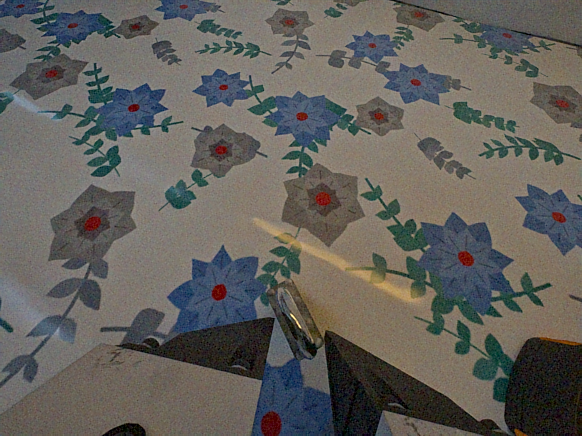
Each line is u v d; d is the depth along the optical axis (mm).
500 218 164
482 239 157
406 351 127
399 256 151
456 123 205
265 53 246
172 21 270
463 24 276
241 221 160
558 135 200
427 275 146
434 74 234
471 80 231
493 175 181
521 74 236
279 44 254
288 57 244
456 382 122
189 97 214
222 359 55
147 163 181
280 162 183
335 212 164
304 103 213
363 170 181
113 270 144
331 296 139
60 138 190
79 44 247
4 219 158
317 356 126
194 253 150
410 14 285
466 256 152
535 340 126
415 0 291
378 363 77
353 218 162
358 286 142
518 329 133
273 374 122
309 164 183
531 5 250
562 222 164
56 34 254
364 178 178
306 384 120
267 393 118
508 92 224
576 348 108
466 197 171
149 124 199
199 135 194
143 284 141
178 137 193
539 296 141
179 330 130
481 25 276
